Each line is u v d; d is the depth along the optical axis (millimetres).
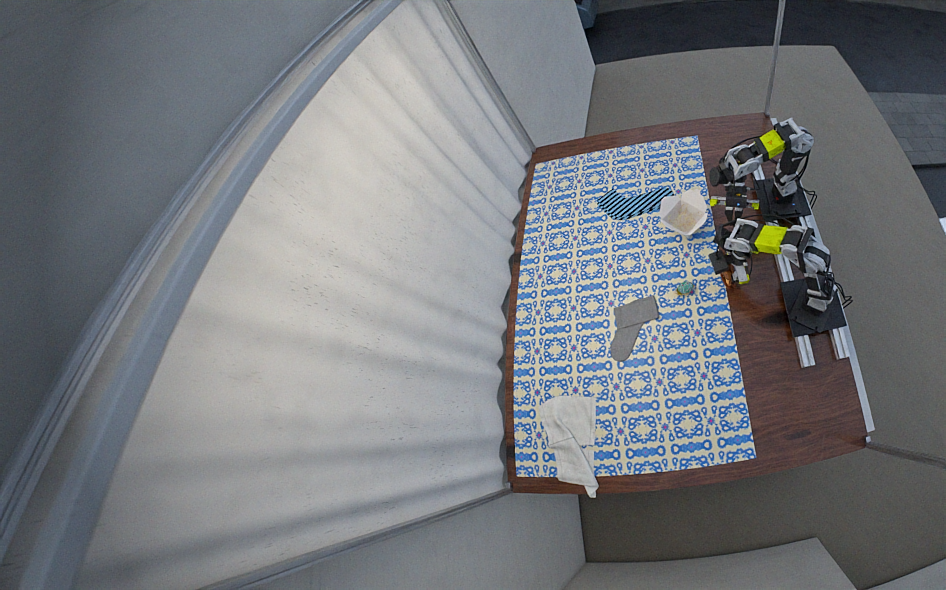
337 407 407
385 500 438
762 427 966
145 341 87
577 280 1206
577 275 1215
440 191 845
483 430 844
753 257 1242
